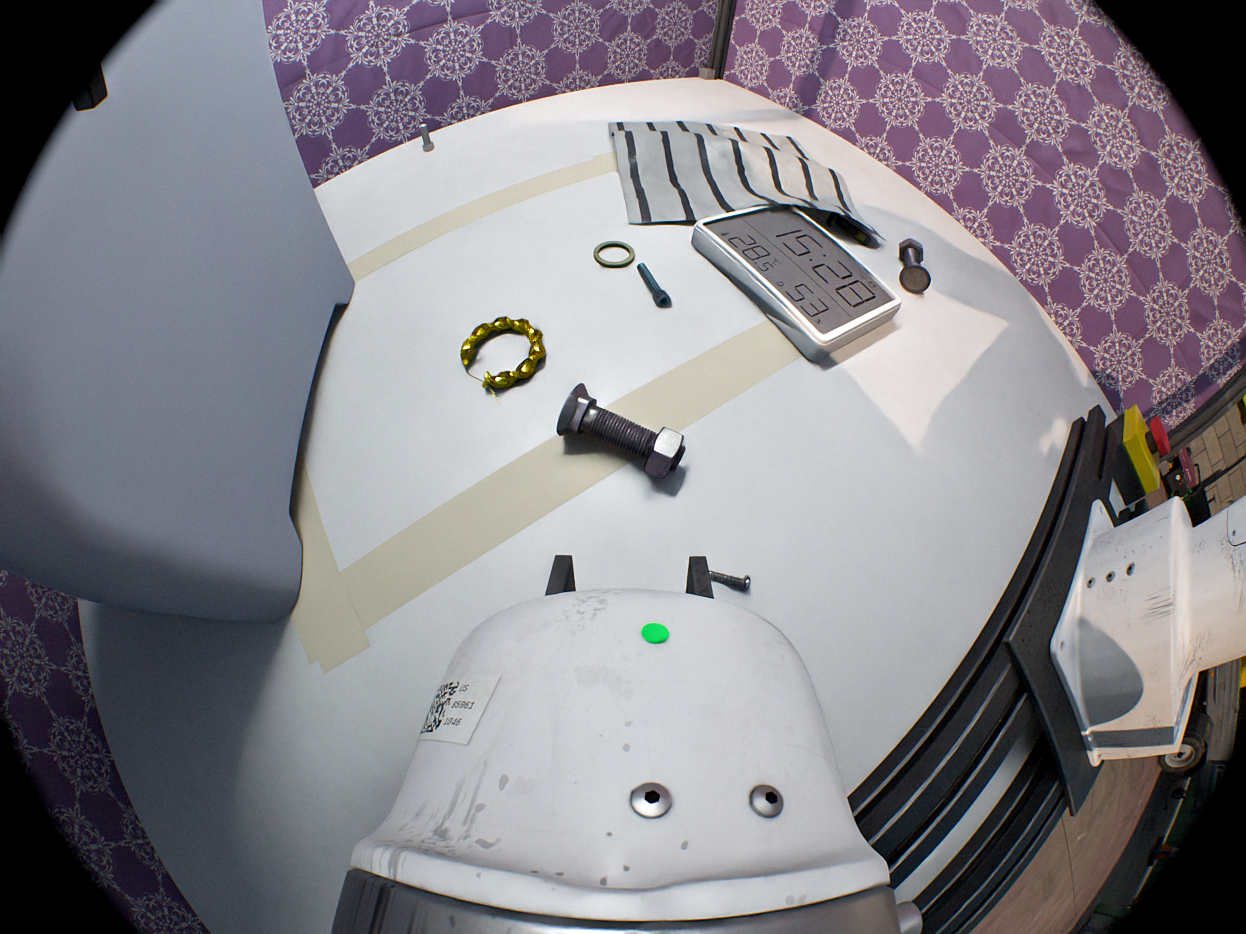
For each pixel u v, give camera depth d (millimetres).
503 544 185
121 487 63
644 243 266
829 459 208
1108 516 147
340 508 186
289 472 171
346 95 248
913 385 232
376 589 173
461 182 300
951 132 268
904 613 177
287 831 116
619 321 236
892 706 160
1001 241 306
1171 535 69
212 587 108
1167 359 150
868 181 346
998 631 157
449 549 182
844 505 198
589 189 293
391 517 186
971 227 332
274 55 143
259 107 92
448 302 239
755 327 239
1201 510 927
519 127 350
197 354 102
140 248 56
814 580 183
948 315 265
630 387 218
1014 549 191
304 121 241
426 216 279
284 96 197
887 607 179
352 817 128
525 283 246
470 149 328
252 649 154
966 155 273
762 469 204
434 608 172
